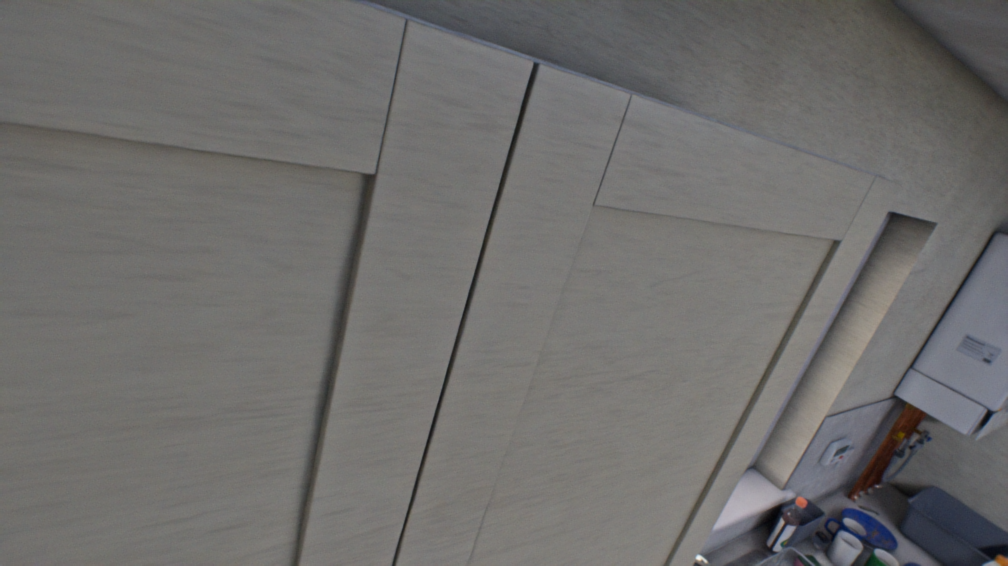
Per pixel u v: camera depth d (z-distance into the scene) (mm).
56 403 231
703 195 395
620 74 711
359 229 270
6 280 202
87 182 202
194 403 264
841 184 498
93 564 274
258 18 202
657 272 419
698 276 452
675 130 348
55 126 185
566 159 311
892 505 2362
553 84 284
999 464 2226
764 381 614
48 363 222
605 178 334
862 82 1029
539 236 327
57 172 196
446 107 258
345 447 319
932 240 1619
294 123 225
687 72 774
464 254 303
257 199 237
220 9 194
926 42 1089
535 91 280
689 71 775
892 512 2311
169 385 253
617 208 353
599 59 683
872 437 2267
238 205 234
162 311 237
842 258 571
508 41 606
